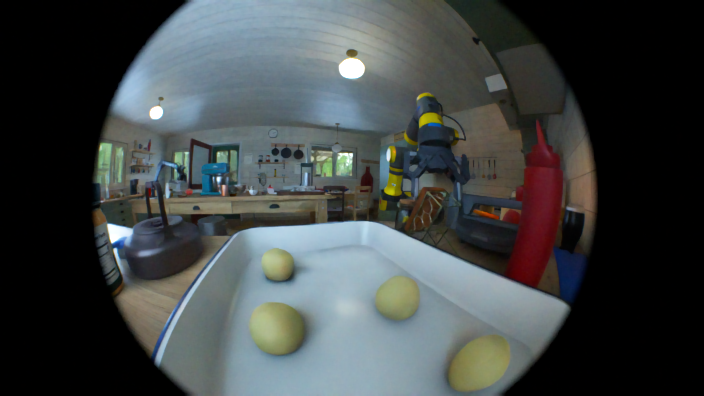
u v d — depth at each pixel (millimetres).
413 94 1812
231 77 1155
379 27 699
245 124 2876
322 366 57
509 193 1289
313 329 92
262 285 141
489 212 456
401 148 569
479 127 1639
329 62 1267
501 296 64
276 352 55
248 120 2687
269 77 1406
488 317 64
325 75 1530
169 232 108
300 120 3101
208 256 171
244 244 194
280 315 72
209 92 1257
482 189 1753
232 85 1331
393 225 418
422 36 688
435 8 305
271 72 1310
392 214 3360
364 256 235
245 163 3153
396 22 600
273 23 562
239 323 78
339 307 123
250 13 351
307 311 114
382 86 1738
